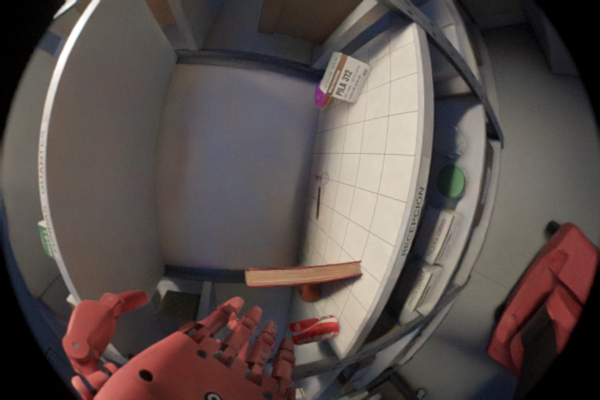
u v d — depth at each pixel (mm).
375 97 290
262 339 102
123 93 189
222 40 408
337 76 301
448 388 315
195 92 433
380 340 355
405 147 229
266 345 95
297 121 563
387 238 253
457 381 300
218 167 516
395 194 246
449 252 407
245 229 587
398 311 544
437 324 603
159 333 462
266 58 438
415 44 175
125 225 272
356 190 345
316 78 531
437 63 360
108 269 182
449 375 383
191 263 544
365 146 323
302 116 564
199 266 556
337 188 417
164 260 505
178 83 403
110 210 214
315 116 578
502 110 414
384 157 273
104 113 152
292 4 241
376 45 266
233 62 434
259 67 465
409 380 624
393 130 251
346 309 321
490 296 422
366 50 302
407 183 225
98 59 78
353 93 334
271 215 606
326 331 308
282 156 574
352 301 309
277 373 71
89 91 93
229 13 375
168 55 301
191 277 515
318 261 478
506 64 275
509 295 312
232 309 116
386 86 258
